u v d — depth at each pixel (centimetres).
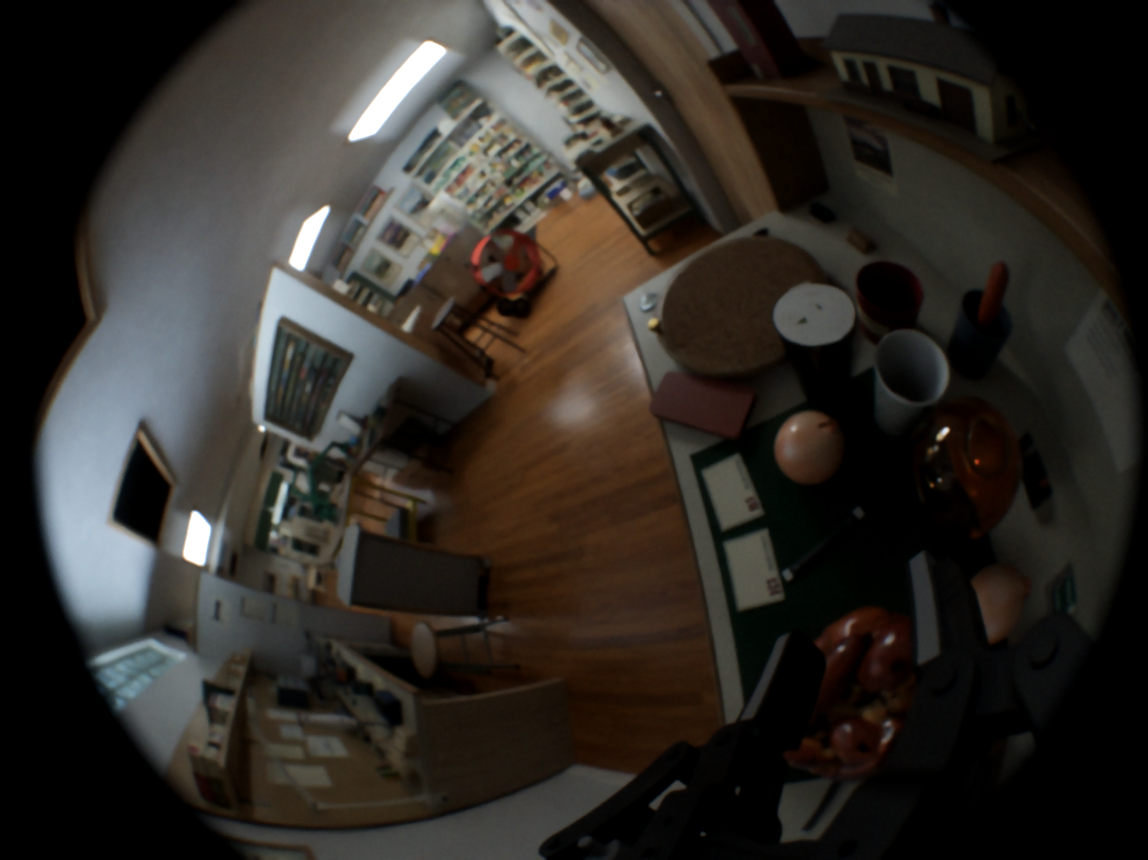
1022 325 10.4
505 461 217.5
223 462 258.4
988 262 12.5
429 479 290.2
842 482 27.4
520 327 287.9
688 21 25.5
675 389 45.1
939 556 16.8
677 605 109.9
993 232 9.3
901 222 25.7
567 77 164.4
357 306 177.3
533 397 225.9
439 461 286.0
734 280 43.2
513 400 242.0
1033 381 10.7
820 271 33.8
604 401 179.5
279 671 130.0
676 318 47.9
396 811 35.7
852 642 16.6
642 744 86.5
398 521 249.5
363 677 98.2
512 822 46.3
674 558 119.4
